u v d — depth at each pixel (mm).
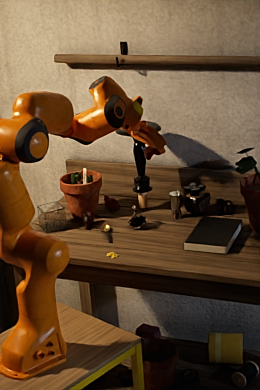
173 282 2364
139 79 2735
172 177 2799
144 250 2460
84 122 2306
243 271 2275
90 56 2719
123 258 2412
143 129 2386
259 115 2616
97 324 2395
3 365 2197
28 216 2042
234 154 2704
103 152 2902
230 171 2706
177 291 2371
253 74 2571
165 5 2597
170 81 2693
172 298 3031
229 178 2715
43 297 2151
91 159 2934
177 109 2722
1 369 2183
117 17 2679
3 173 1959
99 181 2693
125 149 2862
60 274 2520
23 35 2845
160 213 2732
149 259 2393
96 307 3142
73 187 2656
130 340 2296
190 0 2559
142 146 2668
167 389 2732
